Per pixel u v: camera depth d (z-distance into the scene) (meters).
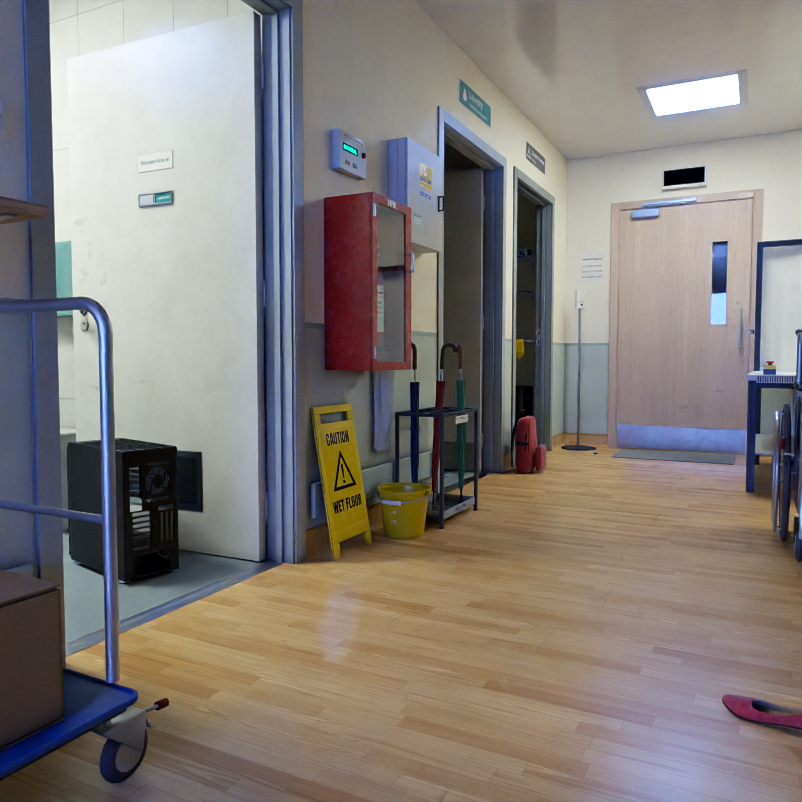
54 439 1.751
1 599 1.117
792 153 5.510
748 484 4.151
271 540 2.740
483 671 1.774
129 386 2.955
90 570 2.615
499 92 4.659
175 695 1.647
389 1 3.272
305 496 2.737
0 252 1.627
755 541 3.038
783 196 5.552
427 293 3.726
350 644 1.941
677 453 5.813
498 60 4.206
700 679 1.731
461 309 4.858
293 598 2.313
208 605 2.247
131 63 2.865
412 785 1.300
